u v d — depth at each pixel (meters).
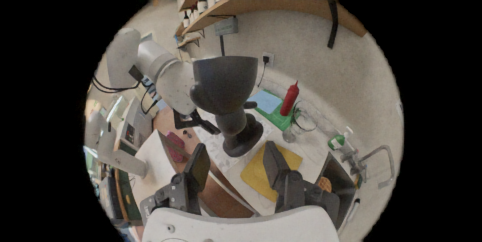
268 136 0.400
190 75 0.133
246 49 0.475
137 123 0.900
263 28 0.278
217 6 0.114
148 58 0.067
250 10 0.183
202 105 0.104
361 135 0.192
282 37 0.264
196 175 0.060
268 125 0.430
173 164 0.340
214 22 0.375
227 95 0.099
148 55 0.063
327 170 0.377
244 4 0.116
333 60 0.169
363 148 0.189
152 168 0.286
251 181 0.299
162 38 0.642
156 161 0.309
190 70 0.133
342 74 0.173
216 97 0.101
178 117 0.135
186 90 0.130
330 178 0.371
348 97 0.202
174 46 1.006
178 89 0.121
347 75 0.153
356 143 0.232
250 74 0.091
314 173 0.297
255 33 0.333
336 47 0.114
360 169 0.181
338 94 0.243
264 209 0.243
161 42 0.702
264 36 0.320
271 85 0.534
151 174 0.269
